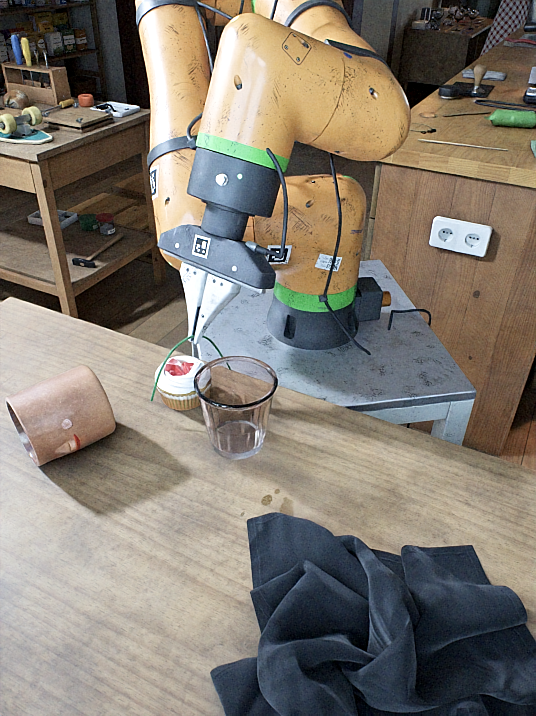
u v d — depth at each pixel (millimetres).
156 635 504
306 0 801
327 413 737
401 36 5346
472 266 1636
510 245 1560
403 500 628
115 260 2440
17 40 2354
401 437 705
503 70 2434
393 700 420
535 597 539
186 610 523
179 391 710
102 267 2381
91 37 5137
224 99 613
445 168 1523
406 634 428
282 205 835
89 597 531
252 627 511
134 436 697
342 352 957
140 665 483
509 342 1702
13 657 487
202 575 551
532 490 642
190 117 847
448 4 6019
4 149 1951
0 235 2598
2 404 739
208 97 633
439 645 487
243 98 605
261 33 593
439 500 628
